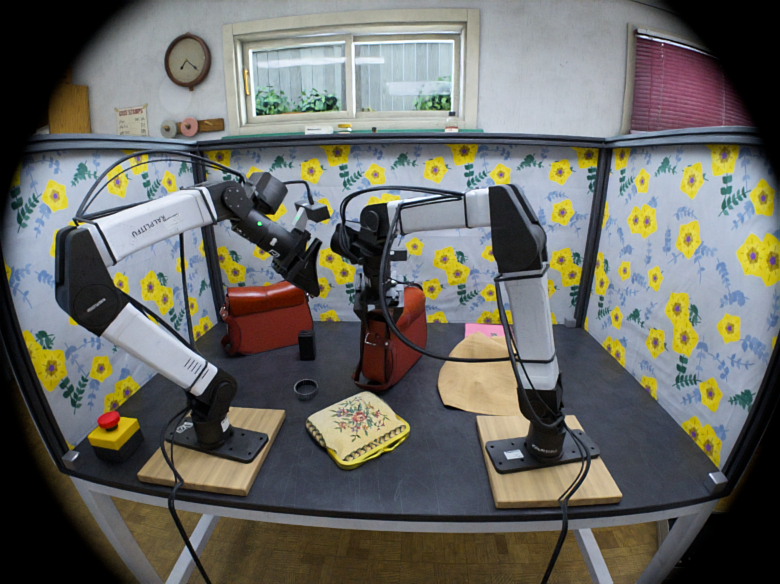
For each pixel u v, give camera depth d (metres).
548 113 1.579
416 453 0.634
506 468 0.561
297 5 1.482
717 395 0.570
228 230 1.107
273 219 1.089
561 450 0.579
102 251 0.400
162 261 0.901
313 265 0.674
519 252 0.482
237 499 0.530
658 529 1.127
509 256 0.491
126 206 0.480
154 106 1.671
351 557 1.127
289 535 1.200
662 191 0.739
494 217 0.486
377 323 0.764
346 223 0.675
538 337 0.525
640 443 0.629
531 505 0.513
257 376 0.876
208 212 0.517
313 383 0.834
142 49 1.569
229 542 1.156
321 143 0.978
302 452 0.635
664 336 0.737
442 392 0.788
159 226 0.466
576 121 1.580
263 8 1.492
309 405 0.767
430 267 1.118
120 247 0.423
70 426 0.597
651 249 0.787
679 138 0.635
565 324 1.147
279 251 0.640
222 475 0.554
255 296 0.937
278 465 0.603
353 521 0.539
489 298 1.144
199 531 0.976
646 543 1.095
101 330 0.413
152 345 0.485
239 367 0.915
